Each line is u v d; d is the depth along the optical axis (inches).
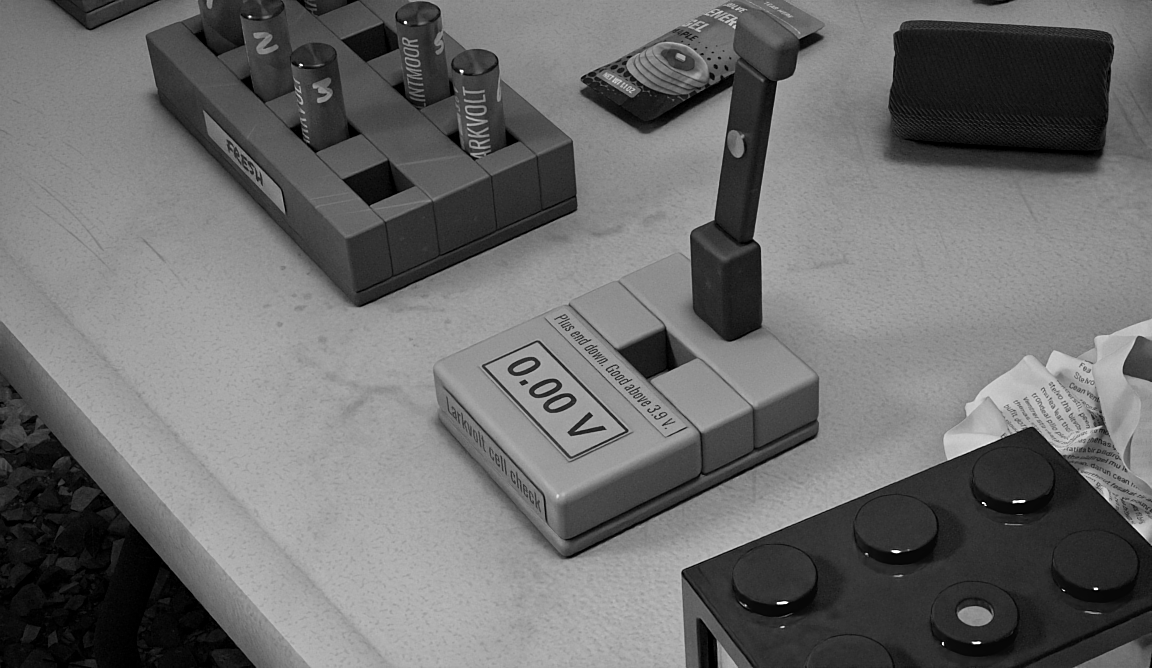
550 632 31.95
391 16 40.98
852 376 35.42
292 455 34.89
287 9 41.36
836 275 37.21
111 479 36.05
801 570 26.80
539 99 41.30
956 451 33.08
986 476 27.74
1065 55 37.81
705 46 41.16
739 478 33.94
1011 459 27.93
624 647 31.67
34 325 37.52
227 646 71.95
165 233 39.10
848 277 37.15
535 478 32.63
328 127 38.13
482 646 31.84
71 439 37.04
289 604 32.64
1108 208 38.04
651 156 39.85
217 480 34.65
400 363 36.28
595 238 38.29
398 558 33.17
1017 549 27.10
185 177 40.24
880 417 34.71
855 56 41.68
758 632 26.40
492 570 32.89
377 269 37.10
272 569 33.17
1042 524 27.37
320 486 34.36
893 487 27.98
